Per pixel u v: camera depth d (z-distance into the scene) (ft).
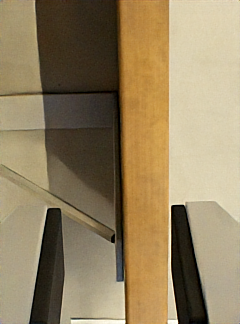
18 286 0.337
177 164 1.849
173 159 1.843
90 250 1.973
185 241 0.372
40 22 1.680
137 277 1.208
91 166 1.855
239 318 0.308
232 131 1.804
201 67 1.727
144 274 1.205
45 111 1.772
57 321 0.368
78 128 1.806
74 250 1.974
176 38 1.695
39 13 1.670
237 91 1.754
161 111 1.070
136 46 1.024
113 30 1.688
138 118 1.076
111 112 1.771
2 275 0.346
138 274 1.205
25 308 0.321
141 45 1.023
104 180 1.873
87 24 1.682
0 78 1.747
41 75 1.742
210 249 0.361
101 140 1.821
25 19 1.677
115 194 1.404
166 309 1.240
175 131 1.807
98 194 1.893
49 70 1.736
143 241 1.175
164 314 1.243
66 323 2.089
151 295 1.224
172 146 1.826
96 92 1.751
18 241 0.375
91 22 1.679
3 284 0.339
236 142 1.818
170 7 1.660
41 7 1.663
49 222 0.395
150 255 1.187
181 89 1.755
